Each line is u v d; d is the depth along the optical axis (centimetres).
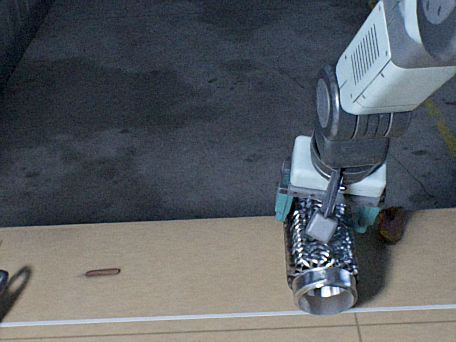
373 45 54.4
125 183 273.6
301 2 440.2
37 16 421.1
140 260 102.8
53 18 437.1
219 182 271.0
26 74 366.5
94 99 337.7
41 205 263.5
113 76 359.2
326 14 420.2
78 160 290.1
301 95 330.7
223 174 275.7
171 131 307.2
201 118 316.1
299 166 76.2
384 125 66.2
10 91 349.8
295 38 390.6
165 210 257.0
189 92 339.2
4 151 299.3
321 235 70.7
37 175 281.7
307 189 78.3
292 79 346.0
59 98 340.4
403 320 90.0
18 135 310.8
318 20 412.4
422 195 257.2
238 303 94.1
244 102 327.4
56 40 405.3
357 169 73.6
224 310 93.1
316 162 74.2
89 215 256.6
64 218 255.8
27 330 91.8
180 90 341.5
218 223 109.5
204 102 329.4
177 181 273.0
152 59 375.3
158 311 93.6
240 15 425.7
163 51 383.9
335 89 64.8
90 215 256.6
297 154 77.0
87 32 413.8
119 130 310.2
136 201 262.8
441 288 94.7
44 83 356.0
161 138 302.4
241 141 296.9
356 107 60.9
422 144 287.8
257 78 348.9
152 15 433.8
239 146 293.5
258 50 378.8
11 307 95.6
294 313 92.0
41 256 104.7
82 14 440.8
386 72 52.9
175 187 269.5
